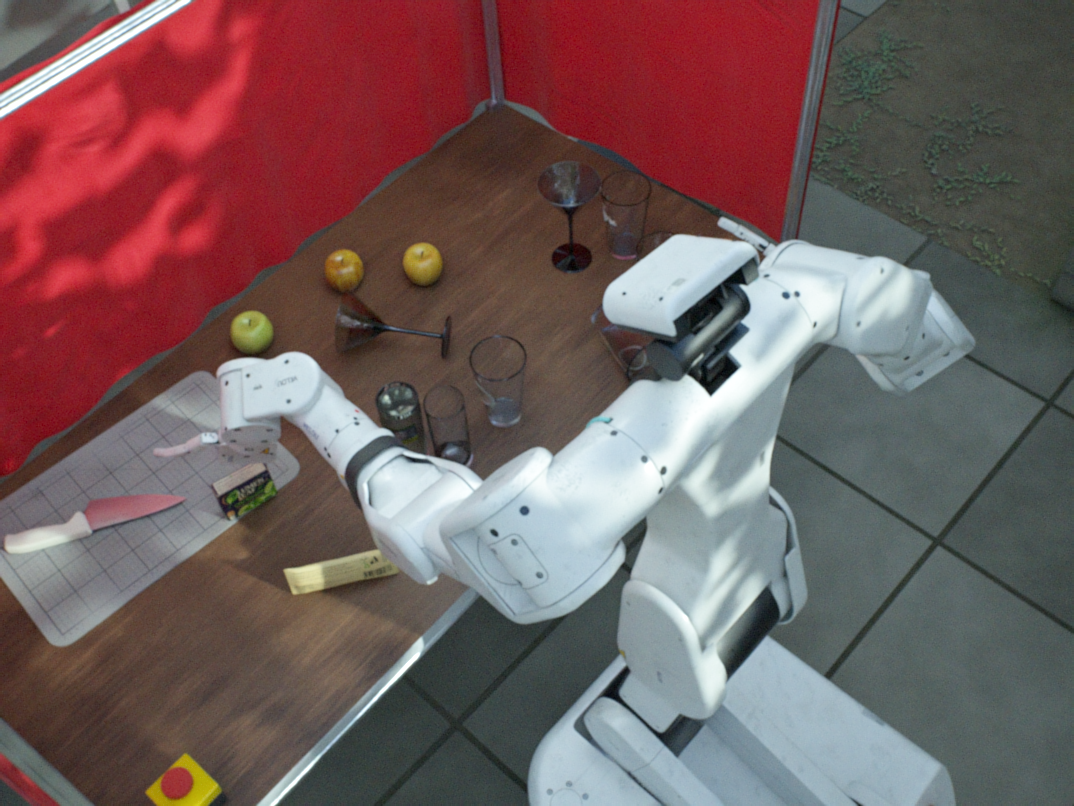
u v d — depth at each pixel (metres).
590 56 2.139
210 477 1.859
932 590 2.483
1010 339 2.880
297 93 1.958
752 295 1.203
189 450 1.622
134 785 1.568
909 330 1.321
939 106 3.418
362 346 2.012
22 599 1.742
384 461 1.420
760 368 1.172
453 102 2.300
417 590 1.724
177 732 1.610
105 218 1.779
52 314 1.797
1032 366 2.827
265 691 1.640
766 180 2.040
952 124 3.369
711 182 2.141
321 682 1.644
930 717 2.317
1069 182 3.205
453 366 1.976
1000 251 3.063
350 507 1.817
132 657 1.681
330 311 2.064
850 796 1.843
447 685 2.404
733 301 1.130
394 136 2.224
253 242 2.076
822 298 1.220
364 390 1.954
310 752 1.587
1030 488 2.622
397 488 1.406
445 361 1.984
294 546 1.779
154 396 1.967
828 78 3.517
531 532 1.089
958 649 2.400
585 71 2.172
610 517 1.102
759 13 1.811
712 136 2.060
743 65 1.904
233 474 1.772
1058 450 2.680
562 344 1.994
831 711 1.941
